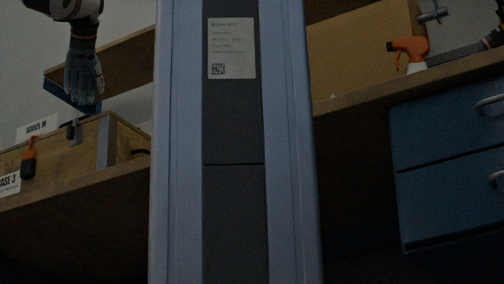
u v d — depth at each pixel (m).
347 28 1.939
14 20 3.162
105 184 1.663
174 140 0.769
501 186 1.222
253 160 0.757
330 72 1.917
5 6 3.244
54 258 2.091
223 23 0.826
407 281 1.865
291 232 0.727
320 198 1.763
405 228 1.284
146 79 2.490
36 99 2.825
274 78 0.799
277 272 0.709
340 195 1.751
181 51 0.810
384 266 1.912
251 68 0.803
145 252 2.057
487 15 2.016
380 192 1.744
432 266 1.358
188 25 0.825
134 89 2.611
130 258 2.098
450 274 1.407
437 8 1.921
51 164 1.848
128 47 2.325
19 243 1.983
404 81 1.354
